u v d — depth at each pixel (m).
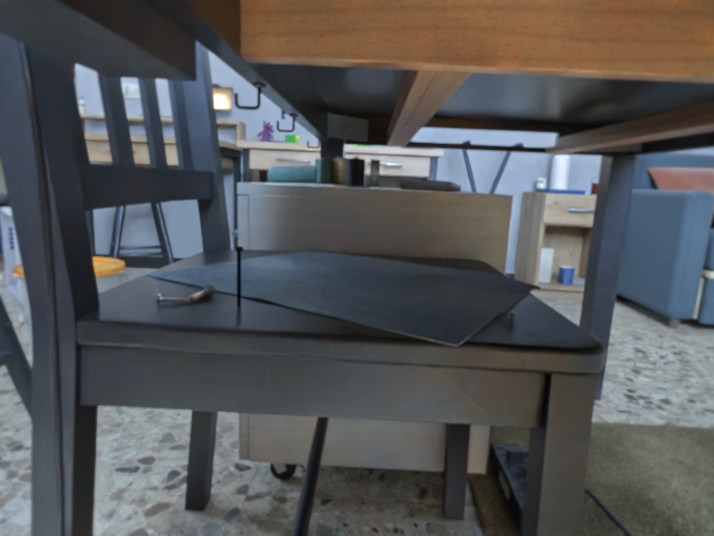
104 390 0.376
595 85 0.748
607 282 1.216
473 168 2.692
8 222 2.130
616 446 1.043
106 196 0.431
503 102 0.932
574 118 1.092
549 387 0.359
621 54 0.370
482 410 0.375
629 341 1.841
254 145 2.252
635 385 1.418
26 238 0.347
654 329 2.023
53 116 0.346
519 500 0.785
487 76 0.722
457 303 0.459
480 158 2.682
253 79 0.462
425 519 0.807
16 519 0.764
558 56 0.371
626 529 0.780
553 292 2.492
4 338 0.758
